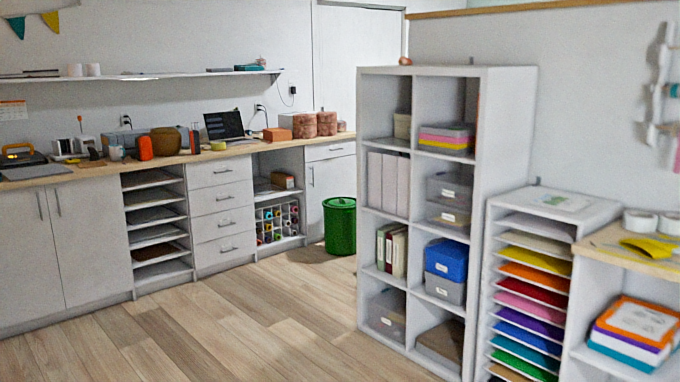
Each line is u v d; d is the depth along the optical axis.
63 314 3.018
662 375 1.683
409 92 2.747
